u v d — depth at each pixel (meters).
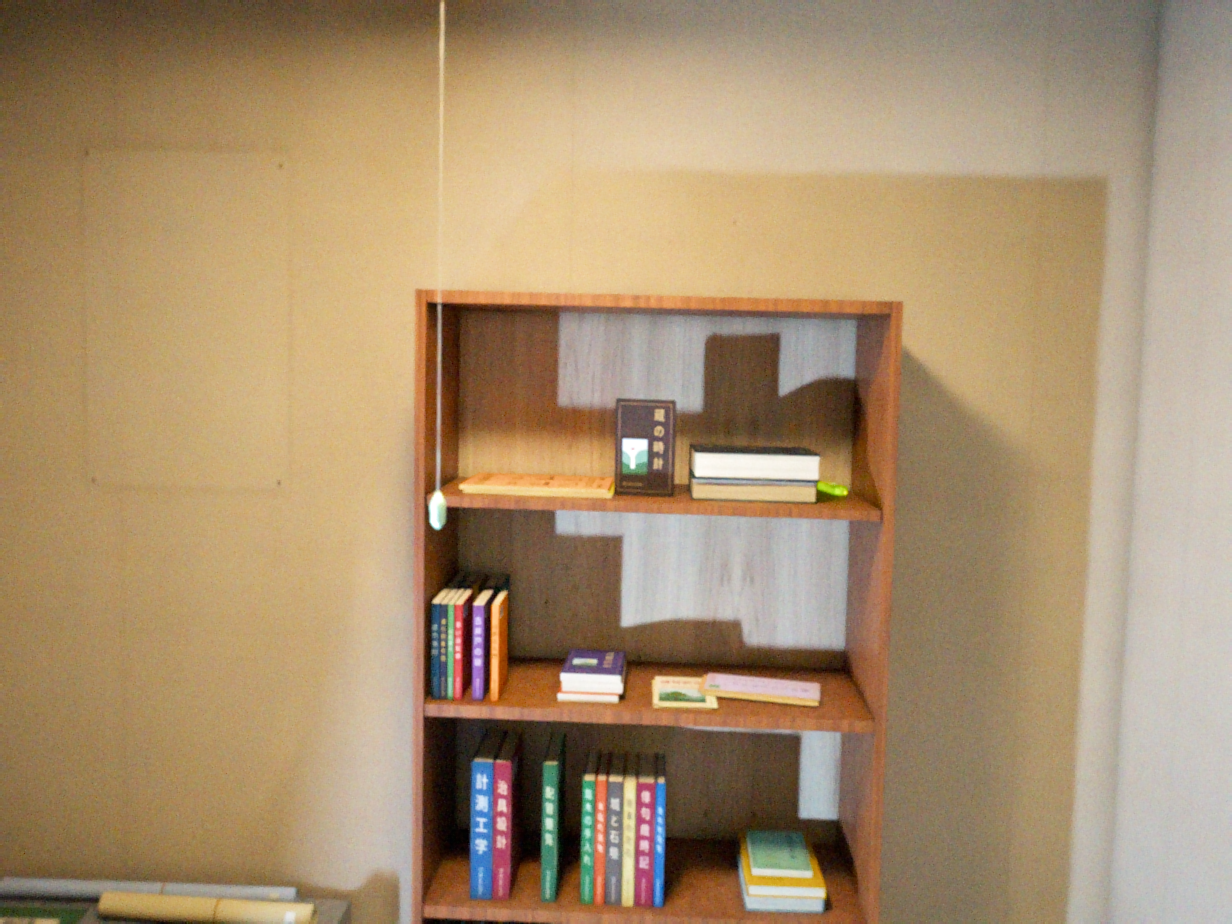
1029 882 2.075
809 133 1.983
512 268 2.021
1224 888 1.664
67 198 2.042
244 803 2.120
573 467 2.027
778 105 1.981
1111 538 2.019
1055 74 1.959
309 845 2.122
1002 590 2.034
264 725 2.107
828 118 1.980
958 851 2.075
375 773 2.106
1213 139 1.749
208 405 2.062
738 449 1.838
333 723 2.101
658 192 2.001
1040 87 1.962
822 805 2.059
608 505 1.734
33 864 2.146
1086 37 1.952
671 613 2.042
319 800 2.114
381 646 2.086
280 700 2.102
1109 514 2.016
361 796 2.110
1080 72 1.957
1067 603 2.031
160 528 2.084
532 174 2.007
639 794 1.797
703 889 1.876
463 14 1.989
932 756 2.063
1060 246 1.982
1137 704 1.976
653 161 1.997
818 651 2.037
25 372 2.070
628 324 2.003
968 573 2.034
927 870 2.081
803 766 2.055
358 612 2.083
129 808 2.130
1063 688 2.044
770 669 2.020
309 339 2.046
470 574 2.050
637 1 1.976
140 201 2.037
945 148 1.976
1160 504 1.904
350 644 2.088
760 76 1.978
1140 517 1.981
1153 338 1.946
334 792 2.112
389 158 2.014
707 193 1.998
